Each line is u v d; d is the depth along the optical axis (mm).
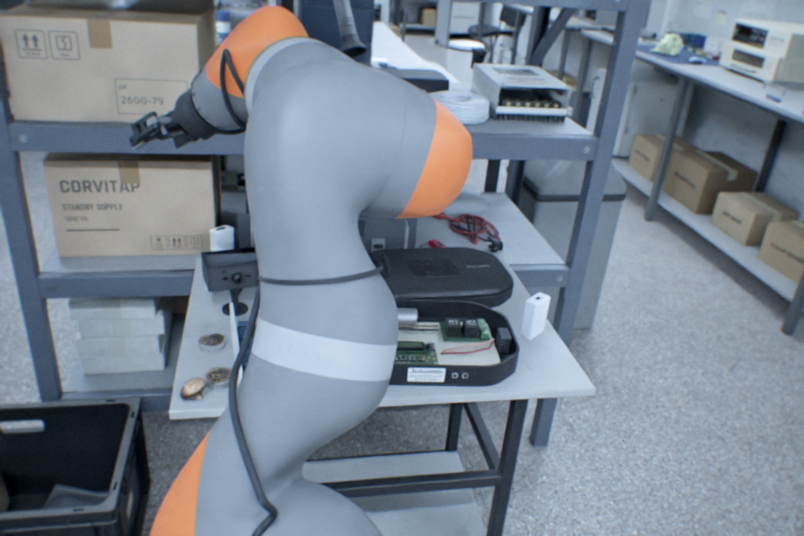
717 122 4641
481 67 2013
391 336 634
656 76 4810
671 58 4002
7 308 2748
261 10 925
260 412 604
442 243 2036
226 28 3264
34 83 1498
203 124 1040
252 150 591
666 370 2720
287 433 602
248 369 631
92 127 1535
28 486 1877
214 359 1328
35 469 1855
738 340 2972
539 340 1481
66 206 1715
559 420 2389
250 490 610
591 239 1915
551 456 2222
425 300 1500
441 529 1742
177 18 1553
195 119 1036
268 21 901
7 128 1501
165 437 2163
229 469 609
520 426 1476
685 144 4400
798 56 3391
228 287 1423
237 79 918
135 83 1533
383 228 1877
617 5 1622
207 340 1357
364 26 3054
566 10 1980
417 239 2048
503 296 1599
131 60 1509
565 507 2032
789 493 2155
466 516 1787
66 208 1717
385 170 601
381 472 1902
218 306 1504
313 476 1870
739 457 2290
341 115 577
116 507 1513
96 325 1881
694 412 2492
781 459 2297
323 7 2986
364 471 1901
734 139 4476
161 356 1969
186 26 1495
